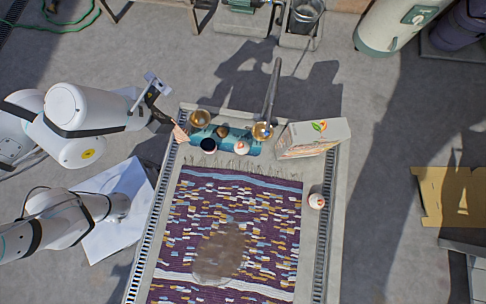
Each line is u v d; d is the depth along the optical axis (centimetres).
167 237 90.3
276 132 102.4
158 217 93.2
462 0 150.4
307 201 92.8
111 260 138.1
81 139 44.7
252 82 169.8
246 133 102.3
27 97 47.6
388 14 137.2
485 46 170.0
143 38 182.2
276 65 54.1
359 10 182.3
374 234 140.0
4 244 54.5
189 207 93.4
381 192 146.8
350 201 145.5
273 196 94.1
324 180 96.3
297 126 69.6
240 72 172.3
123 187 114.5
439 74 169.4
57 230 66.8
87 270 136.9
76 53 179.2
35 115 45.6
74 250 140.0
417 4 124.2
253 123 103.7
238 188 95.2
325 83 168.8
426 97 164.6
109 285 134.5
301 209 93.2
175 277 86.4
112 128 48.9
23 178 152.6
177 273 86.8
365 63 173.0
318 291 87.6
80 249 140.1
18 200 148.8
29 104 46.7
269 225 91.1
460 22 150.6
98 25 186.4
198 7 190.0
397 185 147.9
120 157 155.6
